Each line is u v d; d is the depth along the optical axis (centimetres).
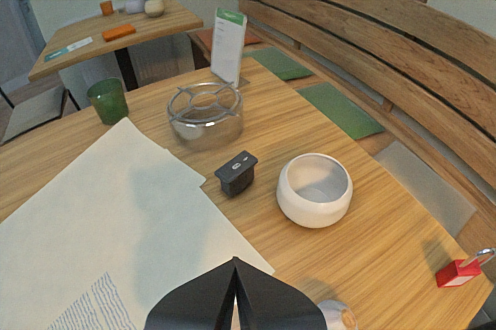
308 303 7.2
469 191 69.0
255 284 9.1
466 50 54.0
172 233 31.1
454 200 63.1
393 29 77.5
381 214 32.6
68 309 23.7
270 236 31.0
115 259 28.4
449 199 63.4
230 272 10.6
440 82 65.8
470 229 60.3
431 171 70.9
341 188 32.3
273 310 6.8
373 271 27.4
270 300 7.6
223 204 34.2
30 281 25.2
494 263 52.4
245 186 36.2
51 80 229.1
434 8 57.2
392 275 26.8
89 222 31.8
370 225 31.5
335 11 92.8
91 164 39.4
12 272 25.6
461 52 55.6
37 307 23.2
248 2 151.4
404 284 26.0
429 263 27.4
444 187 66.2
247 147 41.4
